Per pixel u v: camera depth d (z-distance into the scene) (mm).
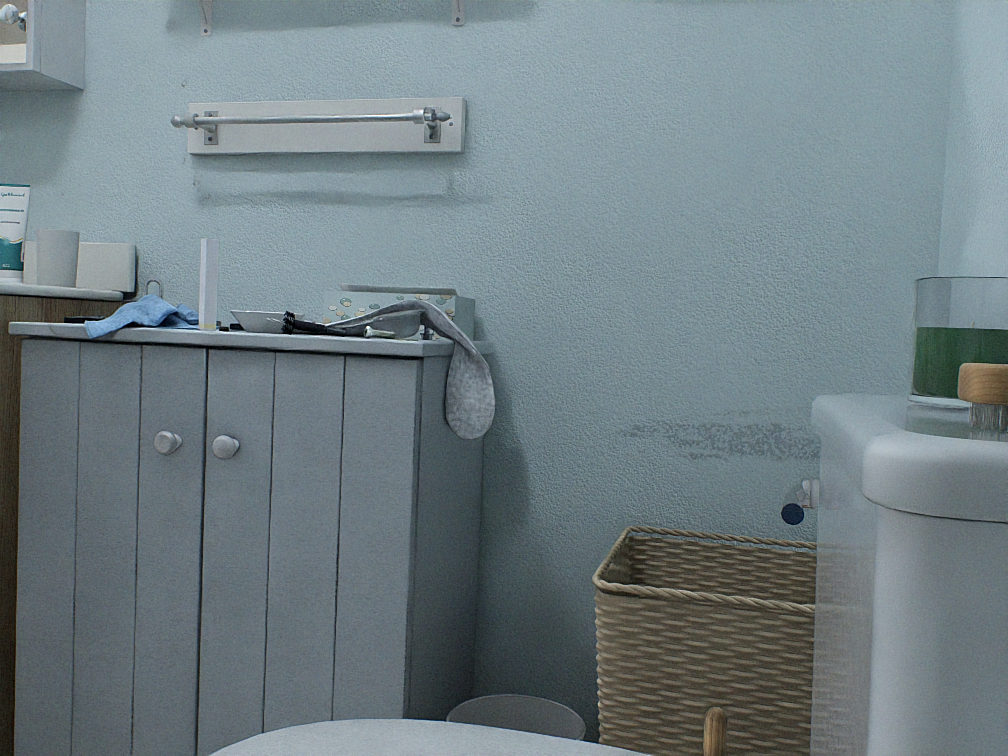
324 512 1267
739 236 1447
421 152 1562
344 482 1258
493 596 1572
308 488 1272
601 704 1144
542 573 1549
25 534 1396
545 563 1547
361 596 1257
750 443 1454
